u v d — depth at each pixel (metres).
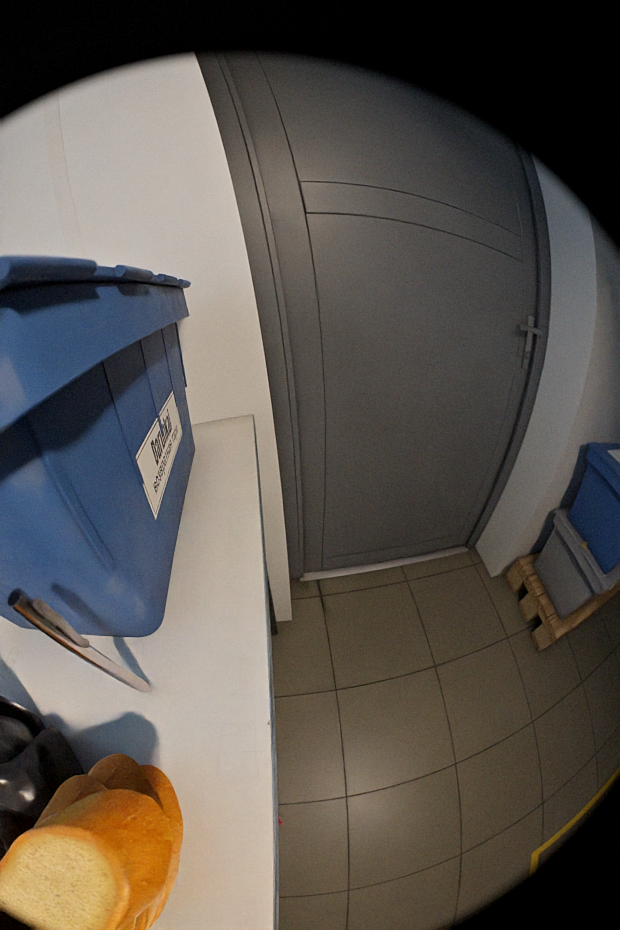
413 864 0.261
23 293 0.052
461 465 0.803
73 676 0.196
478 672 0.704
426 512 0.960
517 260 0.284
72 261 0.062
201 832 0.101
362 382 0.643
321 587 1.155
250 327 0.394
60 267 0.057
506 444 0.720
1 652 0.215
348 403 0.687
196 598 0.243
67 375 0.083
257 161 0.257
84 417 0.127
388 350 0.576
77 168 0.147
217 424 0.492
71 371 0.085
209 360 0.433
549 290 0.286
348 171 0.259
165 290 0.209
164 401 0.272
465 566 1.044
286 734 0.753
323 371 0.633
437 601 0.972
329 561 1.150
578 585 0.486
